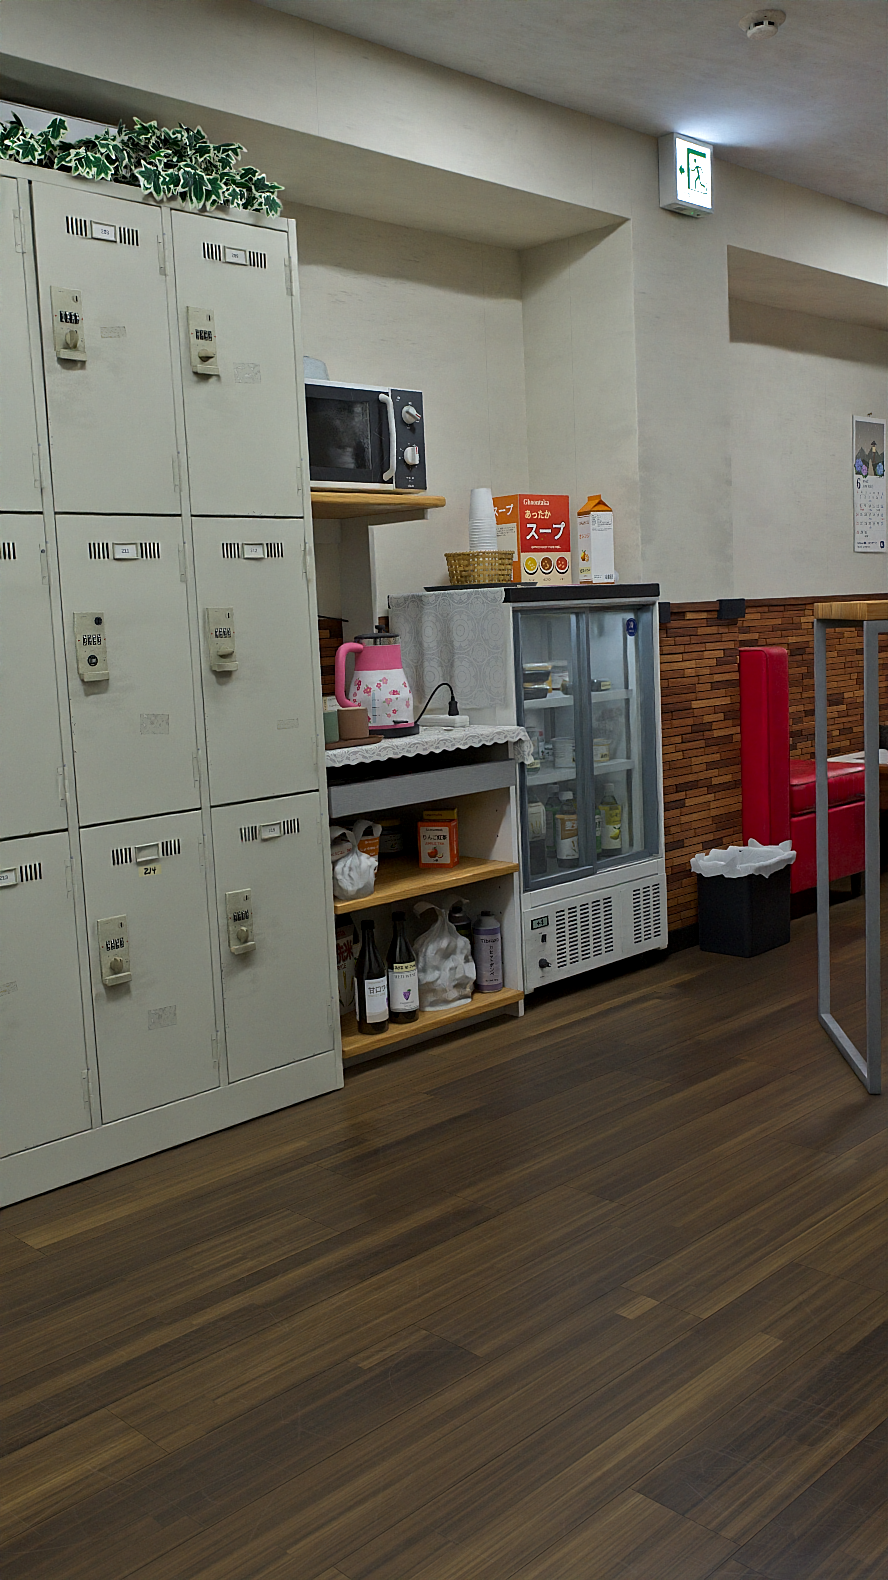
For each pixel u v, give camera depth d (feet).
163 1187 8.220
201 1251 7.358
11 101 8.824
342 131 9.868
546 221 12.132
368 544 11.390
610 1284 6.795
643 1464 5.363
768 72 10.945
